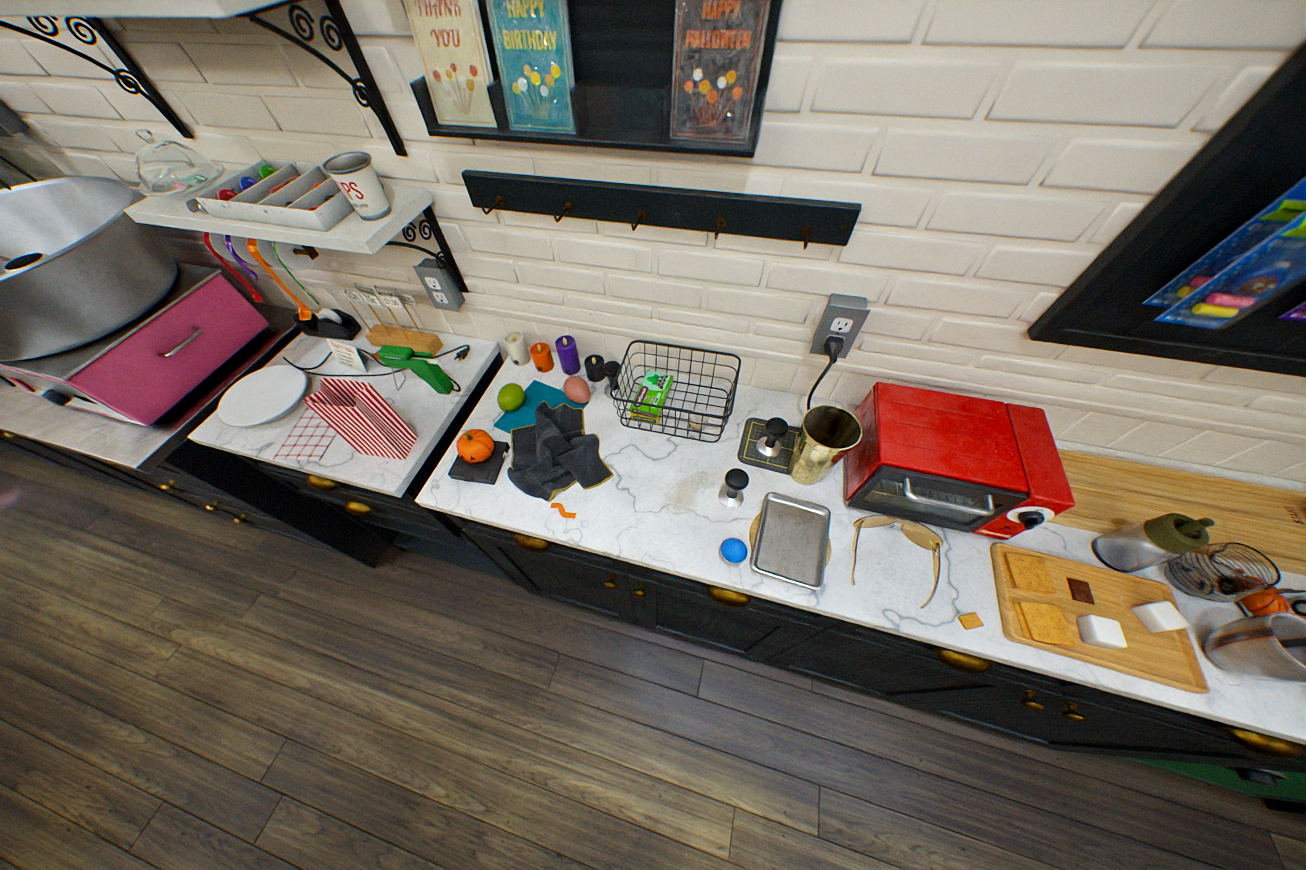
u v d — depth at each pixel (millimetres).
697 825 1227
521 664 1492
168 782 1341
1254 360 615
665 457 881
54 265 782
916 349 790
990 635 661
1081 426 827
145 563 1778
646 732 1361
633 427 925
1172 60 434
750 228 670
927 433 690
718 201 650
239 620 1624
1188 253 541
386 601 1641
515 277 920
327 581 1698
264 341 1175
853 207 607
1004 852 1166
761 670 1448
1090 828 1186
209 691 1486
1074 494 784
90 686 1512
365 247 699
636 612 1278
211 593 1690
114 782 1347
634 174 673
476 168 738
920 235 633
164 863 1230
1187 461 825
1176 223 520
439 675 1483
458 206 812
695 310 863
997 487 637
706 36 494
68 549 1832
